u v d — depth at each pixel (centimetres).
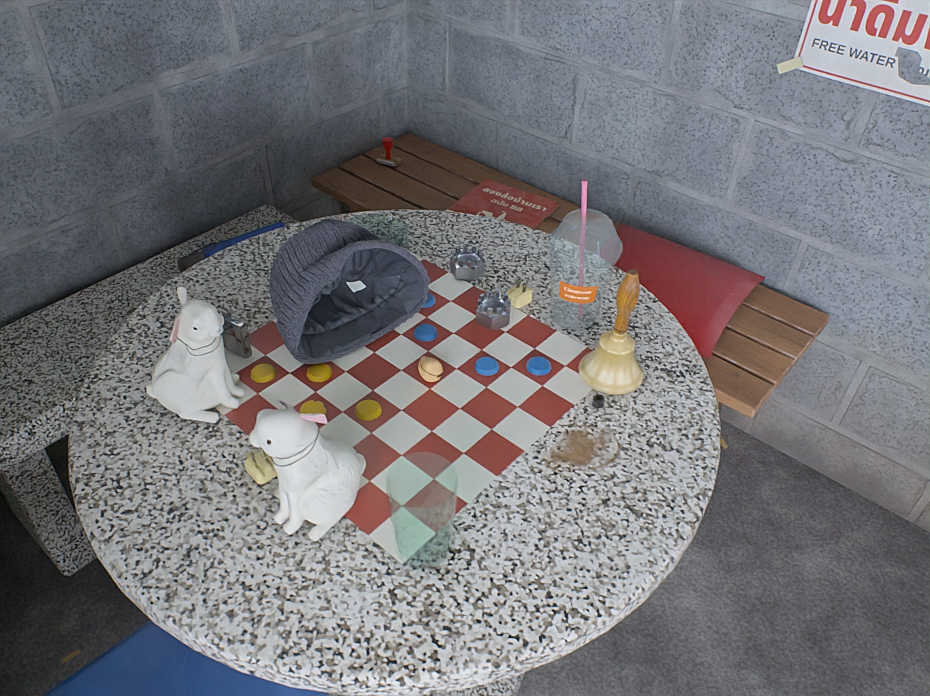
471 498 80.5
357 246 96.6
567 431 88.2
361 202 180.6
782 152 145.2
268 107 174.6
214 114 164.5
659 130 160.9
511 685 131.4
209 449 84.9
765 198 152.2
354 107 195.5
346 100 191.9
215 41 156.7
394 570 73.8
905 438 157.0
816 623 147.6
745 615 148.6
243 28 160.1
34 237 146.5
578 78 168.3
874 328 150.0
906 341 146.9
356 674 65.9
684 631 145.8
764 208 153.4
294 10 167.7
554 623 69.9
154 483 81.1
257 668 67.4
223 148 170.4
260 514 78.4
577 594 72.2
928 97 123.8
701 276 150.9
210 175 170.9
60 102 138.5
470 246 117.2
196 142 164.4
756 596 151.8
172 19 147.4
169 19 147.0
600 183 178.5
